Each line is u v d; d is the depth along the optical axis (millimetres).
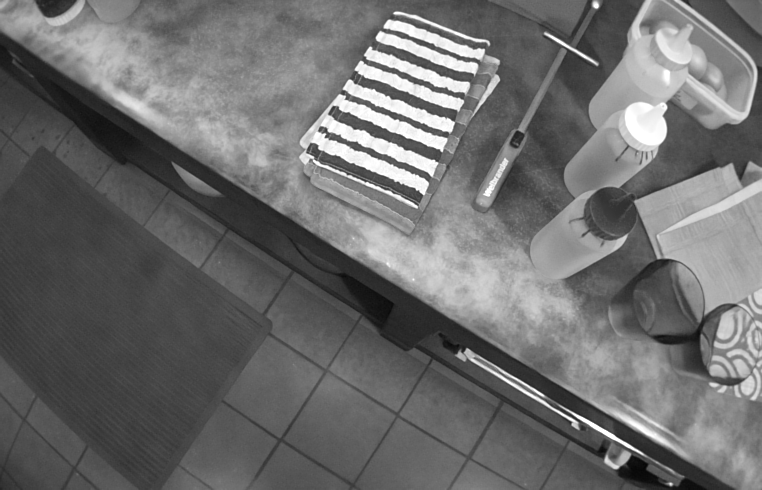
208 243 1386
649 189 631
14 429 1221
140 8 670
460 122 605
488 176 599
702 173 642
